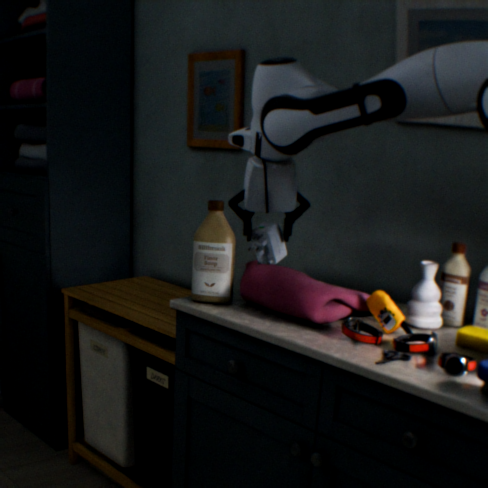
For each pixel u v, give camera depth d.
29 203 2.616
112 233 2.705
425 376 1.259
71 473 2.631
